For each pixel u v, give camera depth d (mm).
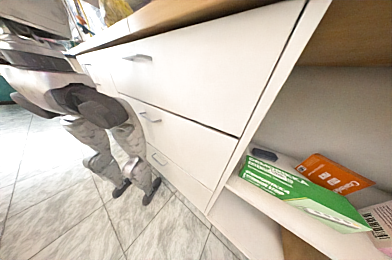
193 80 189
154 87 279
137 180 435
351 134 313
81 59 657
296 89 344
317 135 362
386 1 87
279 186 244
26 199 546
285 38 100
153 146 536
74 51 624
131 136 333
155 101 309
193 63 174
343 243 194
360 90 270
